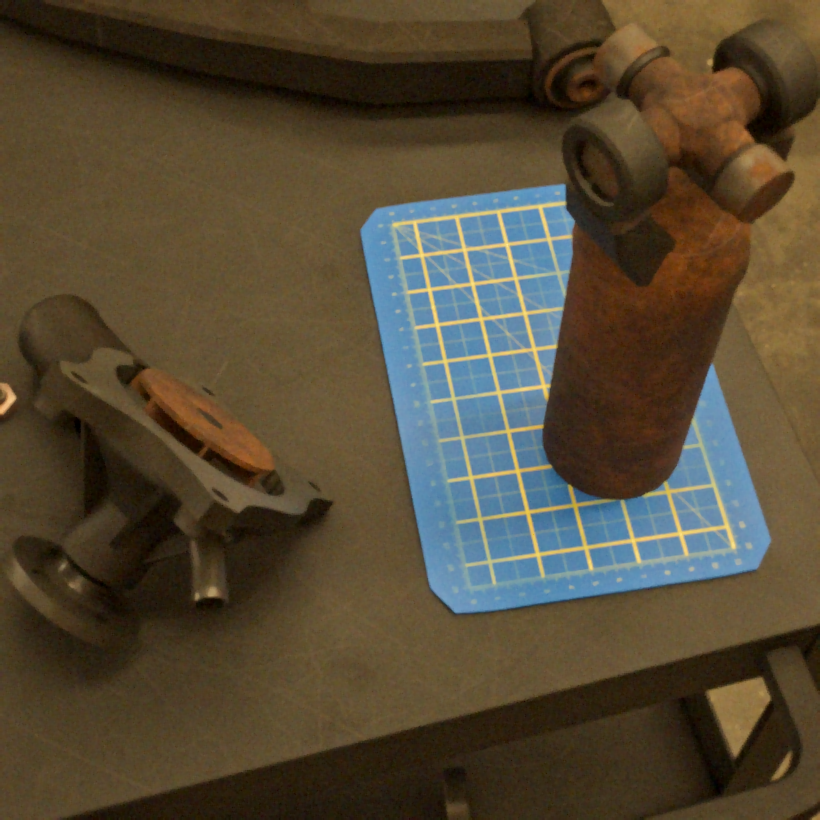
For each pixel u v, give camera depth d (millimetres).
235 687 754
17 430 832
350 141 947
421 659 763
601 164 597
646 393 719
